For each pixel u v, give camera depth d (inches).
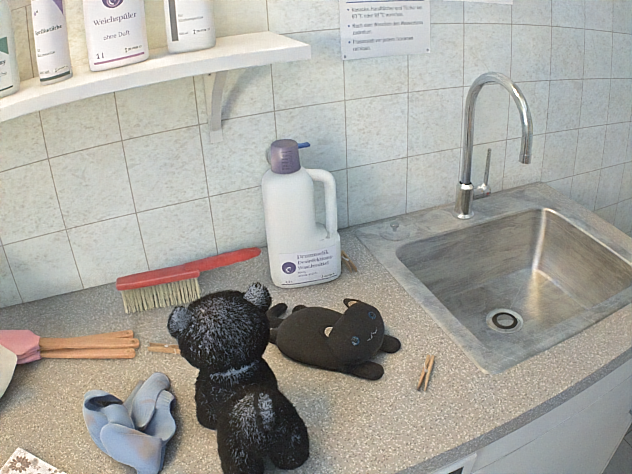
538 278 49.15
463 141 43.94
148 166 37.74
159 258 41.35
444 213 47.78
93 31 26.94
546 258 49.09
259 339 23.87
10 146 32.71
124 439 23.78
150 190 38.61
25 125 32.58
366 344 30.42
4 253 35.82
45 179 34.93
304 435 23.17
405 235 44.18
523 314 44.50
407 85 42.66
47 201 35.69
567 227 45.62
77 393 29.40
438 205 49.55
